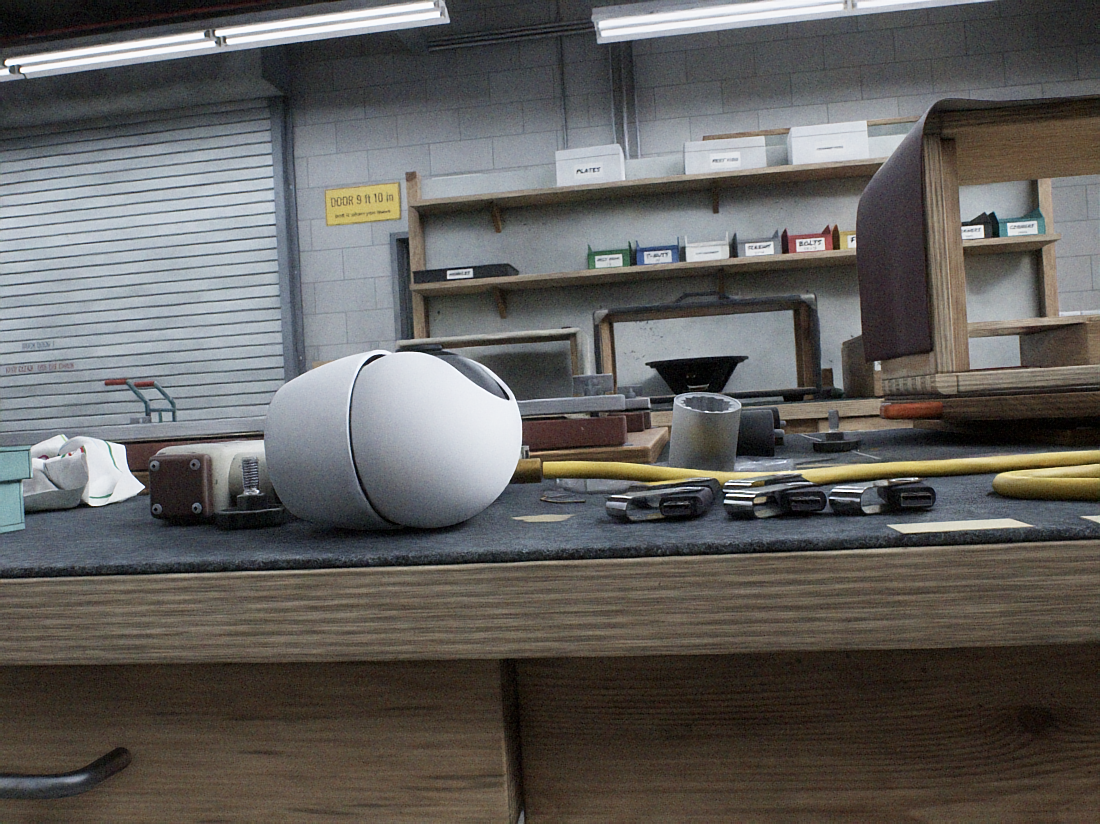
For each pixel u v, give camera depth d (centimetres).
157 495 51.9
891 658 39.0
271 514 48.7
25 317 626.8
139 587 38.1
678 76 568.1
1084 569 32.8
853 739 39.2
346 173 599.3
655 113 570.3
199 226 606.9
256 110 600.4
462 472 40.8
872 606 33.9
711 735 40.1
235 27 480.1
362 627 36.7
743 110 562.6
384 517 43.2
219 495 52.7
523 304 305.8
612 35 460.2
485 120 585.8
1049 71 536.8
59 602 38.6
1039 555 33.0
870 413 226.3
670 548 35.0
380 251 596.5
